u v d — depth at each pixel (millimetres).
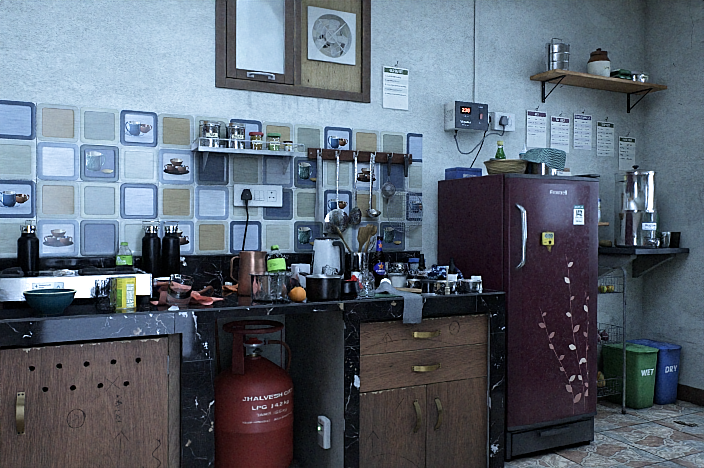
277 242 2805
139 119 2535
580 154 3634
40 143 2375
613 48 3743
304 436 2602
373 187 3019
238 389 2215
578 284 2806
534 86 3472
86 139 2447
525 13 3436
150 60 2556
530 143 3457
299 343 2656
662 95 3751
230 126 2595
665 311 3734
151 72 2559
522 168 2779
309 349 2549
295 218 2841
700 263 3529
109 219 2489
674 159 3678
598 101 3693
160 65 2574
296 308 2133
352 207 2971
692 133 3573
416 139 3125
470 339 2493
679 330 3650
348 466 2234
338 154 2882
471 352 2496
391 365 2332
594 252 2859
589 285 2844
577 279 2803
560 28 3552
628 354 3476
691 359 3580
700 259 3529
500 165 2765
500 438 2541
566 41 3574
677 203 3661
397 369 2344
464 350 2481
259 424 2214
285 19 2805
